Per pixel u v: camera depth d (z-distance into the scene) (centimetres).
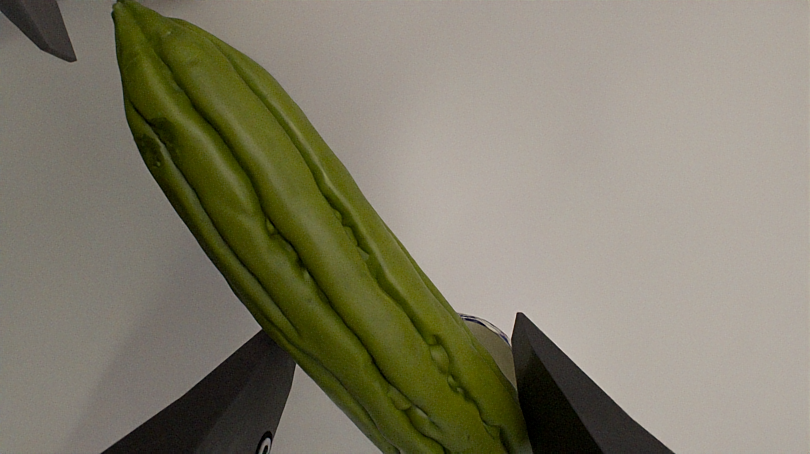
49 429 31.4
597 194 35.6
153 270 33.8
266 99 7.9
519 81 37.5
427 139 36.3
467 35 38.3
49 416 31.6
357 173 35.6
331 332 8.1
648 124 36.9
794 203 35.8
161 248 34.1
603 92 37.5
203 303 33.3
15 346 32.5
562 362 9.3
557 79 37.6
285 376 10.3
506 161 36.1
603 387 32.6
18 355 32.4
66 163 35.4
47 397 31.8
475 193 35.5
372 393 8.6
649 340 33.4
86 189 35.0
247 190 7.4
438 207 35.2
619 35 38.6
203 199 7.3
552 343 10.0
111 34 37.7
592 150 36.4
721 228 35.2
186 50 7.2
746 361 33.2
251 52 37.6
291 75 37.3
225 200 7.3
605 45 38.4
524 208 35.3
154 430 7.2
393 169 35.7
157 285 33.6
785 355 33.3
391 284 8.5
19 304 33.1
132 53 7.2
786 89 37.8
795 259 34.8
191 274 33.8
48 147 35.6
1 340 32.6
